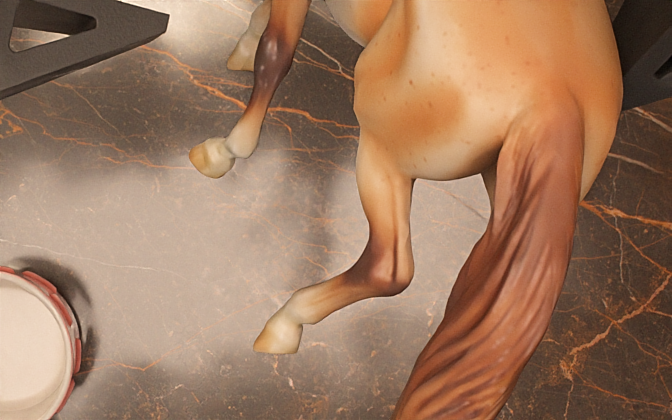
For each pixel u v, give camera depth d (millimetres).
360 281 379
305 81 763
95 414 763
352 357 763
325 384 763
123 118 763
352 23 376
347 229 763
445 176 351
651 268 763
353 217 763
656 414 763
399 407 347
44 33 763
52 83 763
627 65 359
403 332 763
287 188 763
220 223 763
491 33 336
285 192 763
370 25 370
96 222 763
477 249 334
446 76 338
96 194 763
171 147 763
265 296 763
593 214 763
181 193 763
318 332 763
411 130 353
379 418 763
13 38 763
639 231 763
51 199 763
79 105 763
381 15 365
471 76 336
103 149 763
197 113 763
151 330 763
